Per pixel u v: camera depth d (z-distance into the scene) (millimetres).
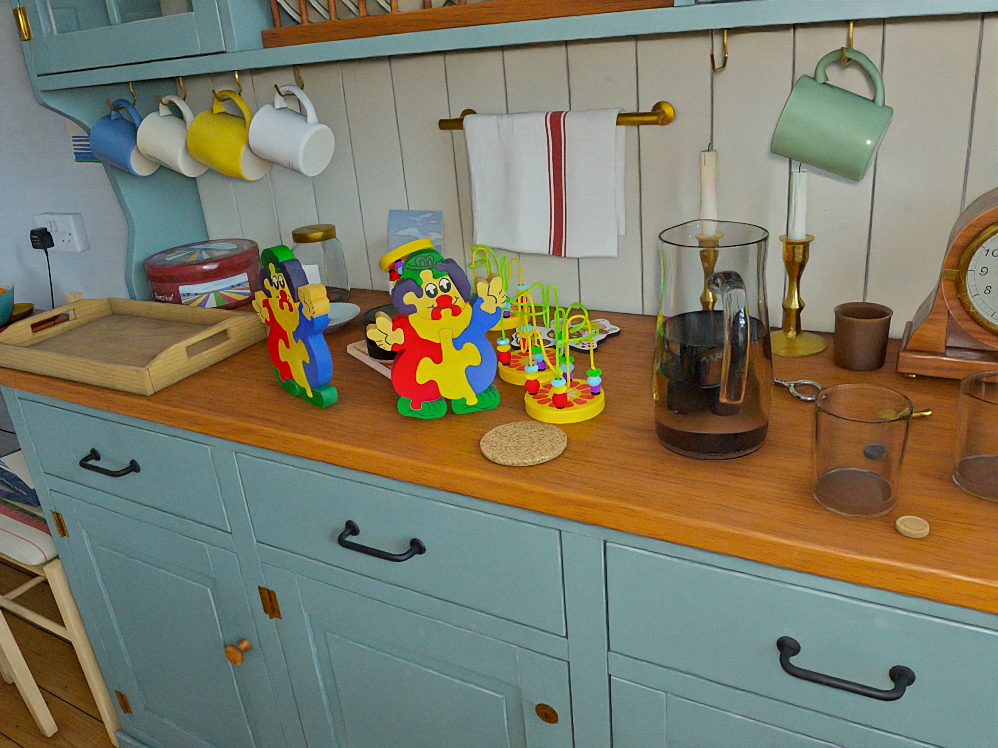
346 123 1321
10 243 2032
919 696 678
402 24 952
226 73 1409
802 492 715
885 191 963
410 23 946
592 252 1112
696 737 822
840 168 784
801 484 727
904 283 990
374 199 1351
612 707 866
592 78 1090
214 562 1158
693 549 738
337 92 1307
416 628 982
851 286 1024
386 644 1037
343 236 1415
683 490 736
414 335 882
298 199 1435
